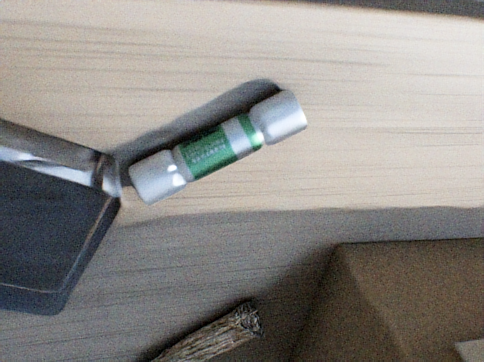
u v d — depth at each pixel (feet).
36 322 0.559
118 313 0.588
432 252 0.647
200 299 0.615
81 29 0.382
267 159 0.511
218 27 0.411
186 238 0.546
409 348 0.496
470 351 0.446
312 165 0.533
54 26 0.375
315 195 0.562
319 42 0.446
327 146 0.523
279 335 0.713
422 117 0.536
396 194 0.600
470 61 0.508
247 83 0.451
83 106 0.420
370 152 0.546
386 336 0.517
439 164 0.589
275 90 0.464
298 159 0.523
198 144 0.440
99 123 0.433
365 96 0.497
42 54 0.385
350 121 0.511
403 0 0.497
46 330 0.571
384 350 0.520
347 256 0.605
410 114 0.529
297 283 0.651
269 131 0.437
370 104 0.505
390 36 0.463
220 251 0.573
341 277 0.607
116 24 0.387
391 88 0.501
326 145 0.522
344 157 0.539
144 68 0.415
